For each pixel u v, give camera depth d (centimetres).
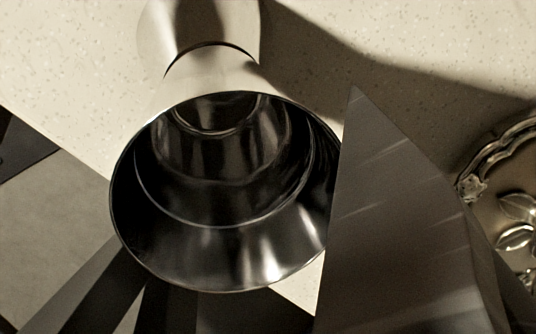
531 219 23.0
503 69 21.1
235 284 13.5
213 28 15.8
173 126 16.0
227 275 13.6
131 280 13.0
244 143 16.2
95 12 18.1
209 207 14.9
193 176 15.4
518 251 24.6
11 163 119.9
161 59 16.1
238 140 16.4
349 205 8.7
